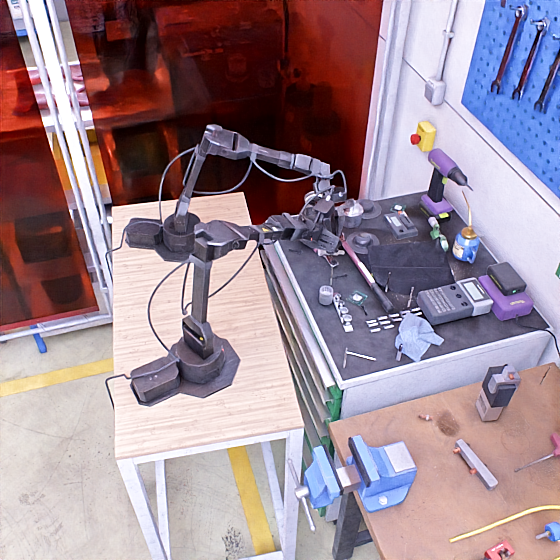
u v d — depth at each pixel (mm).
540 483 1599
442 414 1745
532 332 1839
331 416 1870
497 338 1817
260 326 1790
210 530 2405
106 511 2456
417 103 2416
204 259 1420
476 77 1968
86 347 3047
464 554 1469
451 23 2047
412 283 1958
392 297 1932
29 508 2462
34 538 2378
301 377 2095
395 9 2258
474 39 1970
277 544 2369
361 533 2242
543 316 1886
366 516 1540
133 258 1992
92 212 2457
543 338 1867
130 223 2017
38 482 2541
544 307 1907
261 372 1673
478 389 1807
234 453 2641
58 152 2681
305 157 1785
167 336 1761
